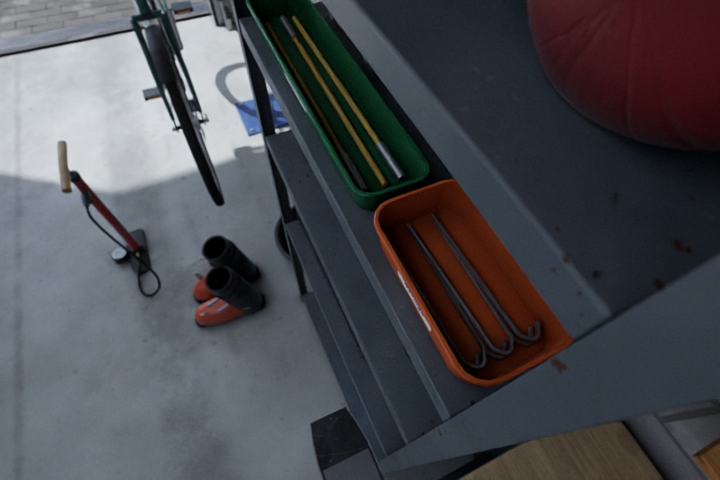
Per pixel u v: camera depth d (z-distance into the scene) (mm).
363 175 522
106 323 1727
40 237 1938
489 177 185
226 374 1637
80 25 2866
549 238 164
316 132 554
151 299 1794
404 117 587
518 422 240
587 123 201
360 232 480
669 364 127
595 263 158
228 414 1558
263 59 647
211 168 1886
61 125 2337
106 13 2959
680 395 127
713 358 113
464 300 436
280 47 647
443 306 431
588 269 156
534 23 197
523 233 176
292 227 1270
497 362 401
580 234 165
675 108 149
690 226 170
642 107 160
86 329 1710
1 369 1611
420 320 425
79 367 1627
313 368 1665
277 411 1571
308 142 554
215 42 2816
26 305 1755
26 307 1750
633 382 144
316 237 811
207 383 1615
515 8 256
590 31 167
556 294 170
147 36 1321
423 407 650
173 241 1955
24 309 1745
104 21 2904
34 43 2736
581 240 164
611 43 161
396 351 696
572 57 181
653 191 179
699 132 148
